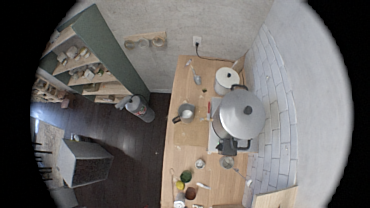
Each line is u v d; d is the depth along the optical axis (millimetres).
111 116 1832
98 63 1107
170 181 783
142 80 1557
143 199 1494
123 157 1663
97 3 384
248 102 490
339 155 139
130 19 618
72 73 1012
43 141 1618
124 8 507
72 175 778
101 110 1862
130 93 1369
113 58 840
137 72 1378
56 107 1902
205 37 824
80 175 918
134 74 1301
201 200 744
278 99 515
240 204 706
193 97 941
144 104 1410
